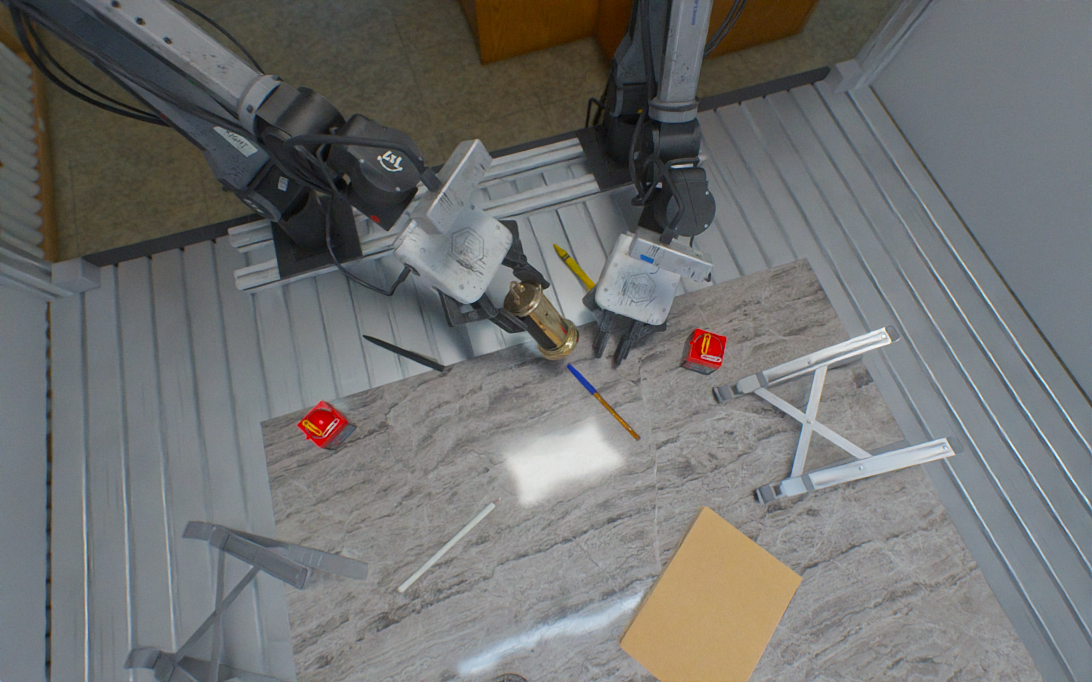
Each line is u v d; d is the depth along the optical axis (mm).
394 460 671
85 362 718
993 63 703
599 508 654
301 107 431
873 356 727
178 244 777
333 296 748
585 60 2013
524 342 727
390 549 635
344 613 611
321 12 2081
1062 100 643
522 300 553
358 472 666
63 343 720
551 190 778
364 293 751
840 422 694
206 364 712
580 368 715
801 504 658
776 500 660
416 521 647
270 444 676
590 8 1930
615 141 745
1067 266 688
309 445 676
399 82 1966
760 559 624
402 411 693
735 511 655
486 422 689
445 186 397
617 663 597
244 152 575
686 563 622
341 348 722
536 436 684
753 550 627
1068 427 705
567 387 706
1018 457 685
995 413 702
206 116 450
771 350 727
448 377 709
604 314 672
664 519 651
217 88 418
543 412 694
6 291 685
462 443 680
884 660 602
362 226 787
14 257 674
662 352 724
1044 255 710
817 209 807
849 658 602
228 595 573
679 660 587
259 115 421
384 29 2055
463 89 1958
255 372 709
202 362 713
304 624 607
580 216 797
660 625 599
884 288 763
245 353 718
